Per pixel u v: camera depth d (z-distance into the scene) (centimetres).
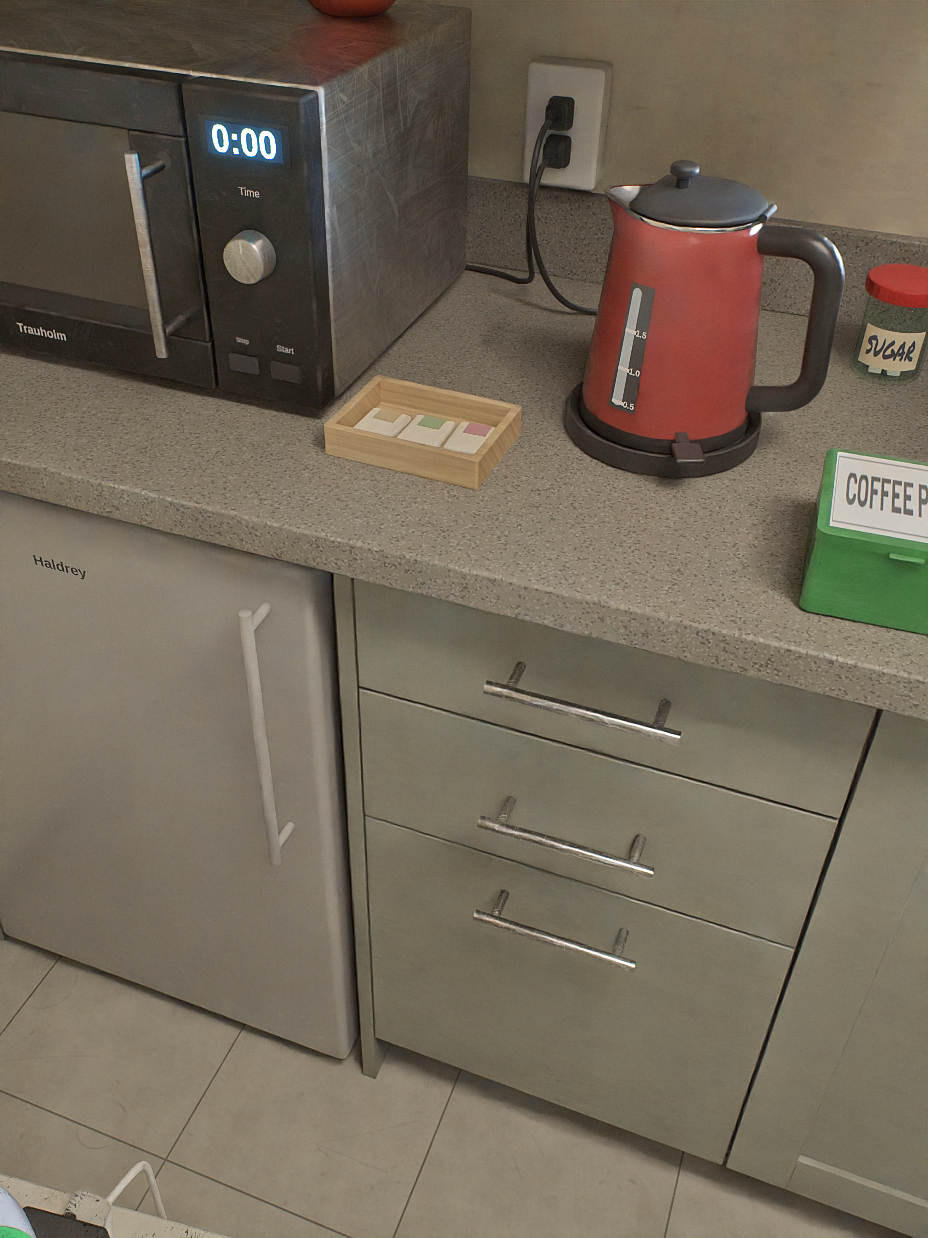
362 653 104.4
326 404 106.0
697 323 93.3
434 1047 141.1
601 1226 137.5
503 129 130.0
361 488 97.8
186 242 99.9
